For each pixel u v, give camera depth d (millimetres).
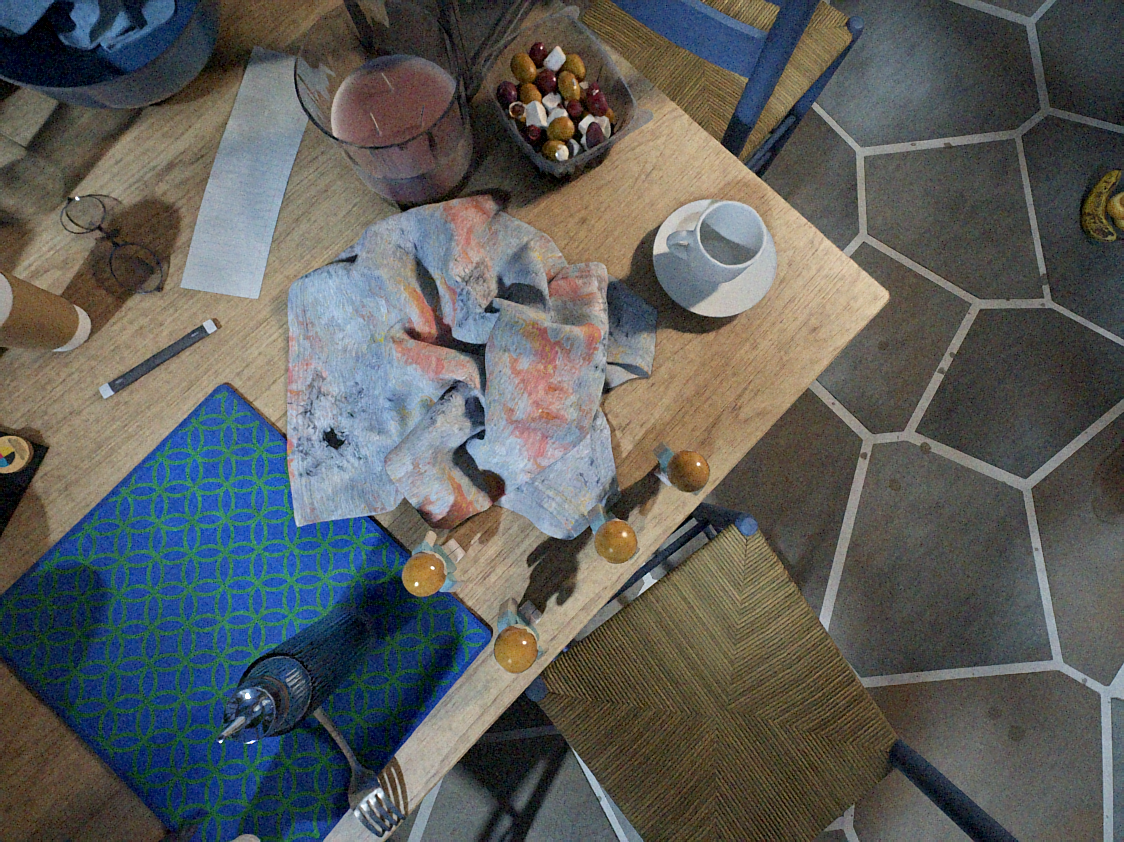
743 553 733
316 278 448
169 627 431
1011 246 1280
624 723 700
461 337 447
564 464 437
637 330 464
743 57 558
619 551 357
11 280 400
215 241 480
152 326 469
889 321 1251
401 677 427
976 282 1266
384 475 450
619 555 357
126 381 456
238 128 496
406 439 402
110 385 456
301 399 458
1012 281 1267
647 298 476
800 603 726
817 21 851
